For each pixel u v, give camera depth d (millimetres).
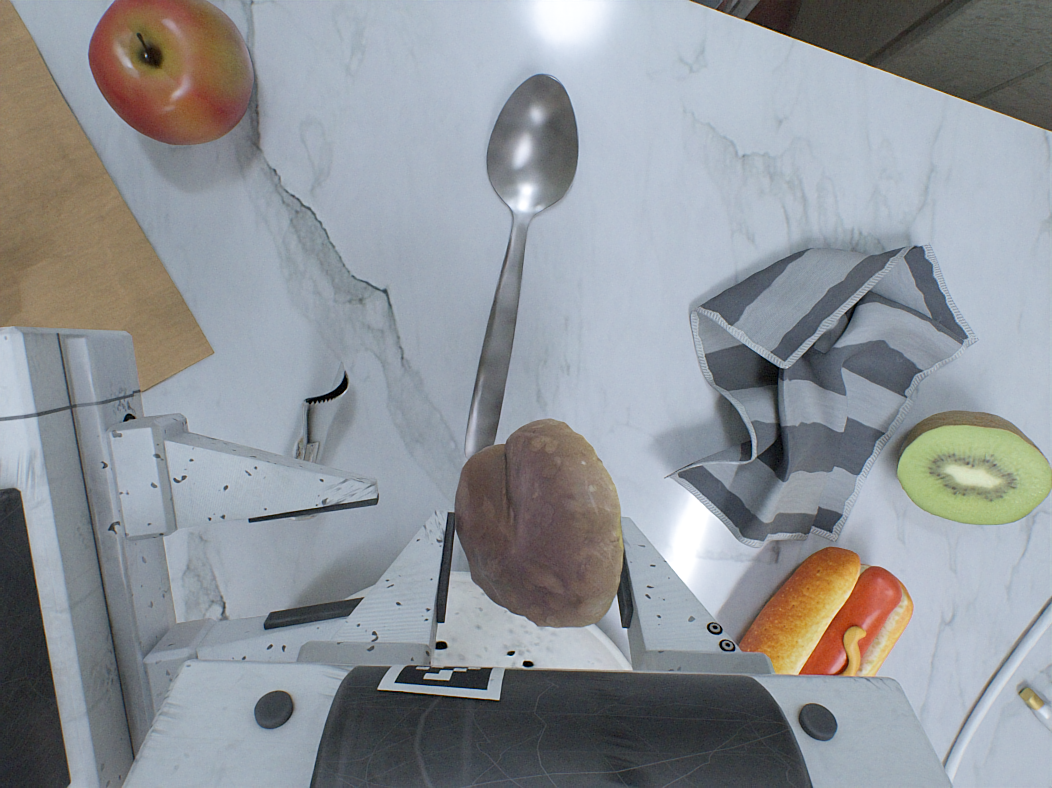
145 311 337
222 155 327
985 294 327
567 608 164
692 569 350
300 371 341
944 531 343
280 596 358
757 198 323
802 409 326
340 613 174
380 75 320
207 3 280
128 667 162
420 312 335
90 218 331
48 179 324
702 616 159
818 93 316
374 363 339
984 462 300
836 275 306
